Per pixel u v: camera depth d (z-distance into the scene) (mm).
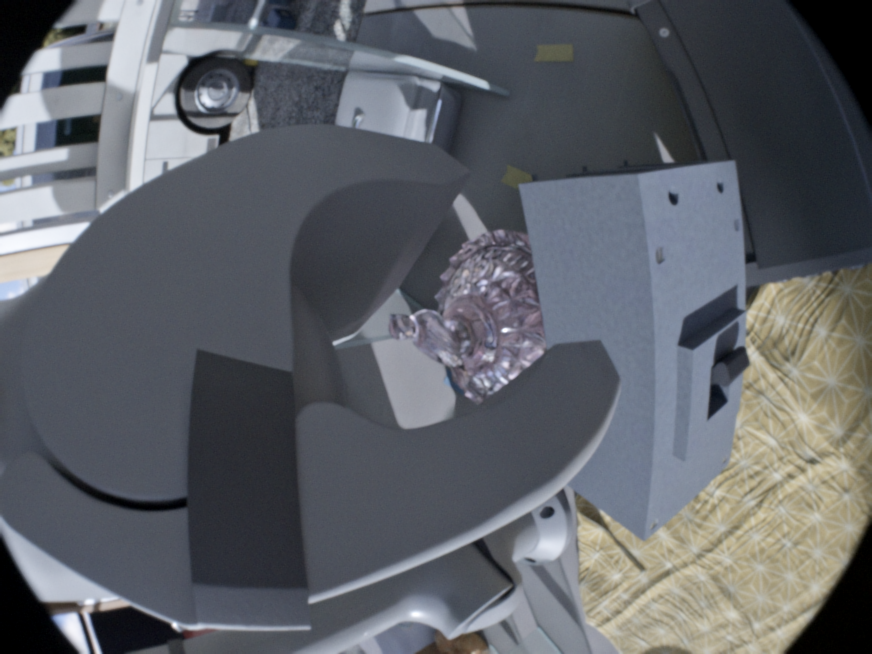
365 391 536
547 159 302
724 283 153
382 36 424
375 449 54
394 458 55
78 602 465
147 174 2316
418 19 377
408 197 98
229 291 56
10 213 216
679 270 138
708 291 148
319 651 203
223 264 58
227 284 57
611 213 139
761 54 131
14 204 217
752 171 153
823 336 166
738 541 211
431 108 330
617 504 185
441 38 359
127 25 215
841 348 157
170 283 53
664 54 175
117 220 53
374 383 517
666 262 134
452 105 345
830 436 160
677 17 161
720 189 145
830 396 163
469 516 54
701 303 147
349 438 53
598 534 298
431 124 336
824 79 107
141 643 586
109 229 51
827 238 128
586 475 206
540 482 63
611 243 144
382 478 52
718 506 225
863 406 144
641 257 133
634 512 173
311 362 69
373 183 86
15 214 221
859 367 147
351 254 106
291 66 2043
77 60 213
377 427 56
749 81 142
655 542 264
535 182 172
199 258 57
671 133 226
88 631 523
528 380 75
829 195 123
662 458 157
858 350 148
